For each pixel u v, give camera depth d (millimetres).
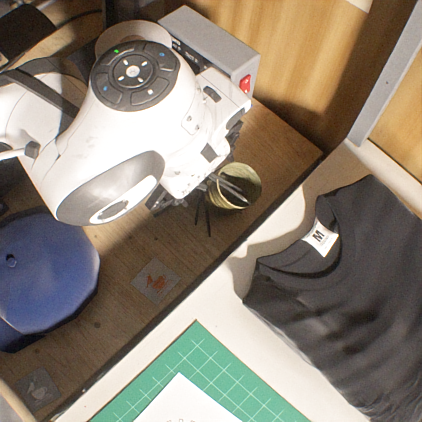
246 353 605
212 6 857
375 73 684
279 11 740
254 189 774
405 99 673
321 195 685
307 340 552
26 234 650
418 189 738
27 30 647
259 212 831
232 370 590
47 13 1035
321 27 699
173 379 579
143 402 563
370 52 660
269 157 884
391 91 621
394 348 566
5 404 796
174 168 460
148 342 602
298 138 909
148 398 566
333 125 853
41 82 384
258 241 678
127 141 353
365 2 596
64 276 635
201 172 572
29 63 388
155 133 360
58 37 996
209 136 451
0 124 389
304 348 547
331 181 731
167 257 783
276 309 578
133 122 336
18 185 821
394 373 542
